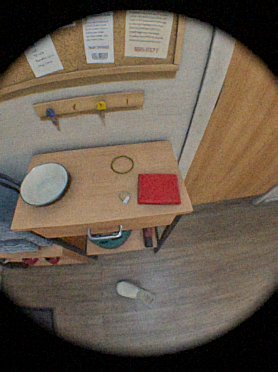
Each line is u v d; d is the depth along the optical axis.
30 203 0.362
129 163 0.478
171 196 0.393
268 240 1.122
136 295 0.949
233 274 1.007
